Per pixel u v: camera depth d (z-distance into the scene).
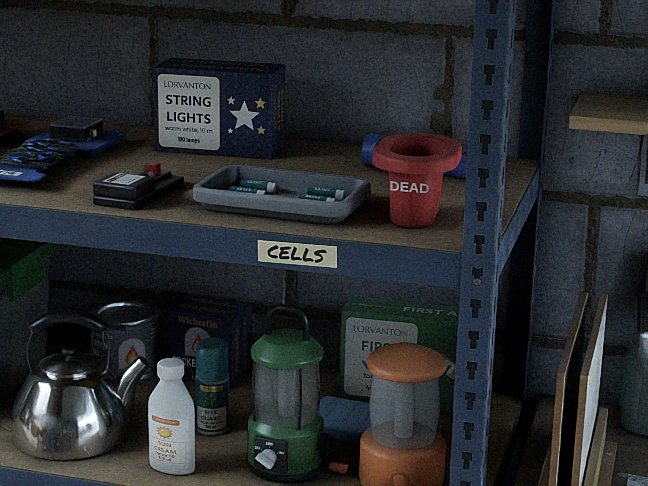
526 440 1.870
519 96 1.895
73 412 1.774
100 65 2.056
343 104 1.969
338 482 1.740
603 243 1.924
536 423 1.918
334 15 1.933
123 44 2.036
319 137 1.994
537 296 1.974
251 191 1.662
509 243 1.626
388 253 1.530
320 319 2.081
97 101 2.076
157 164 1.715
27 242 1.981
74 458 1.780
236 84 1.852
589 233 1.925
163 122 1.891
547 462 1.676
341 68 1.954
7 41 2.087
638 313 1.876
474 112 1.452
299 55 1.965
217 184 1.685
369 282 2.040
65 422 1.770
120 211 1.627
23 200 1.663
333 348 2.089
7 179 1.697
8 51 2.092
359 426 1.833
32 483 1.760
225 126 1.874
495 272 1.507
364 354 1.952
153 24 2.013
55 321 1.794
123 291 2.162
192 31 2.000
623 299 1.940
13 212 1.648
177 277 2.127
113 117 2.076
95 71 2.062
